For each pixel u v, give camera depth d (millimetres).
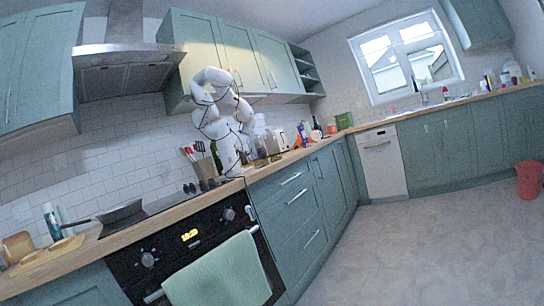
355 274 1053
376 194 1840
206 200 609
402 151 1583
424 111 1344
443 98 1597
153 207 652
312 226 1128
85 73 468
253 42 1462
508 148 866
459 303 439
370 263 1097
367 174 1854
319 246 1164
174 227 504
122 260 345
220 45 1160
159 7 953
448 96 1497
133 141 900
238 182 734
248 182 774
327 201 1355
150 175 957
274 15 1657
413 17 1584
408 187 1614
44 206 308
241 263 584
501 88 866
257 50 1483
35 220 316
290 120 2240
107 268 312
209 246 580
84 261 249
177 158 1122
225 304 479
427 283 690
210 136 996
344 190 1630
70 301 170
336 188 1519
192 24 992
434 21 1434
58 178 491
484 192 1053
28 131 258
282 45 1863
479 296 382
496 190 949
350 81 2250
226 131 989
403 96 1904
